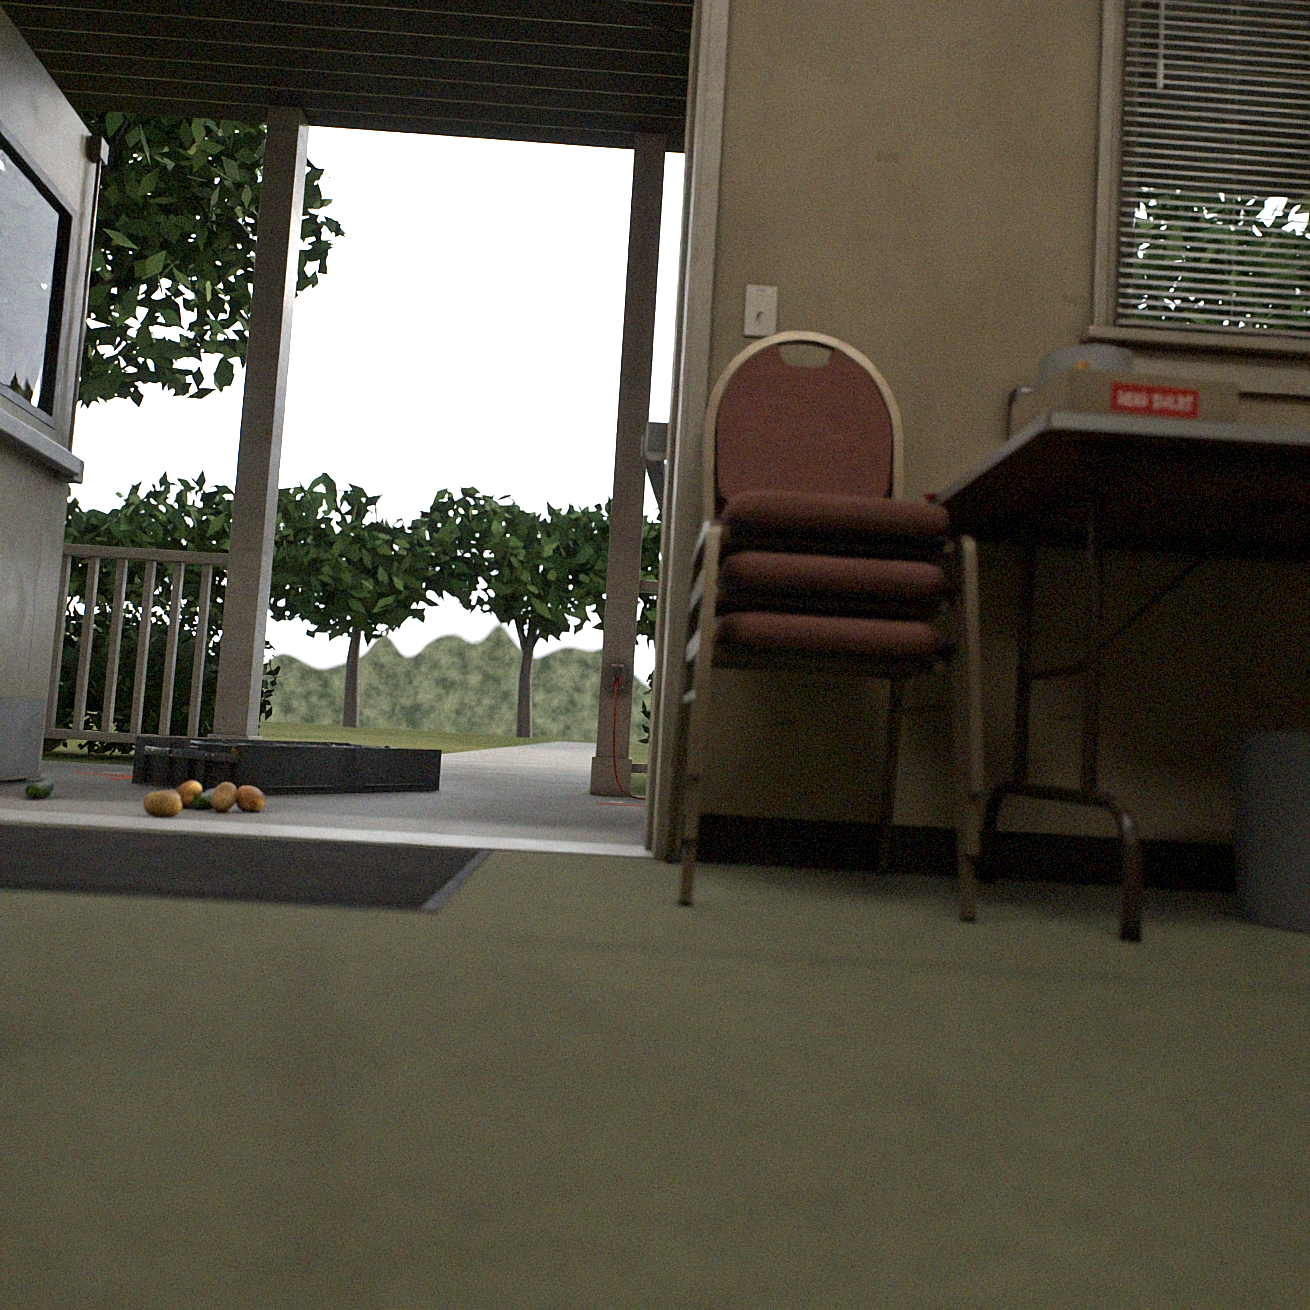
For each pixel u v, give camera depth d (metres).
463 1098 0.736
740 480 2.134
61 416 3.376
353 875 1.717
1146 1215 0.611
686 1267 0.519
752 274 2.334
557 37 4.063
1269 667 2.307
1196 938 1.624
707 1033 0.936
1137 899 1.557
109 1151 0.614
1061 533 2.220
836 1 2.383
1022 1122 0.755
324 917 1.370
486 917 1.440
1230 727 2.296
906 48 2.380
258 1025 0.879
